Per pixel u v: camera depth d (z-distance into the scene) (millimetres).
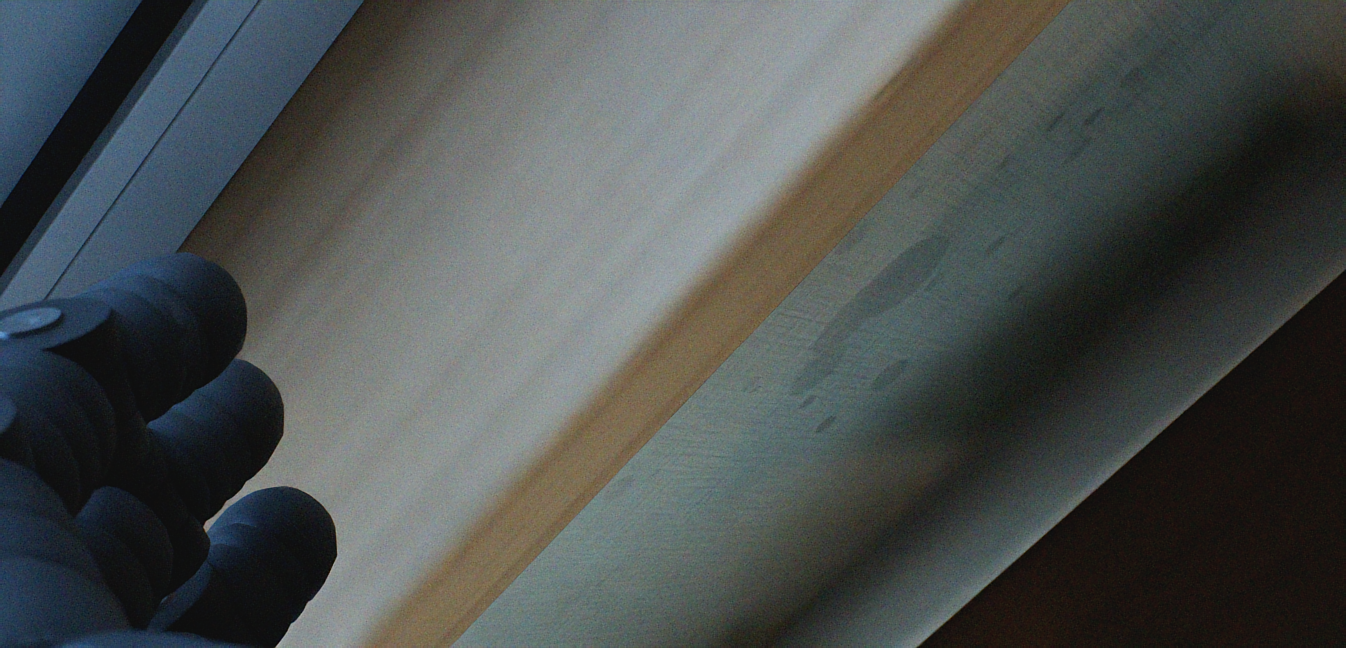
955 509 431
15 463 94
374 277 202
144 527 133
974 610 377
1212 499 348
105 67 213
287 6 199
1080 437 453
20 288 210
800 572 386
